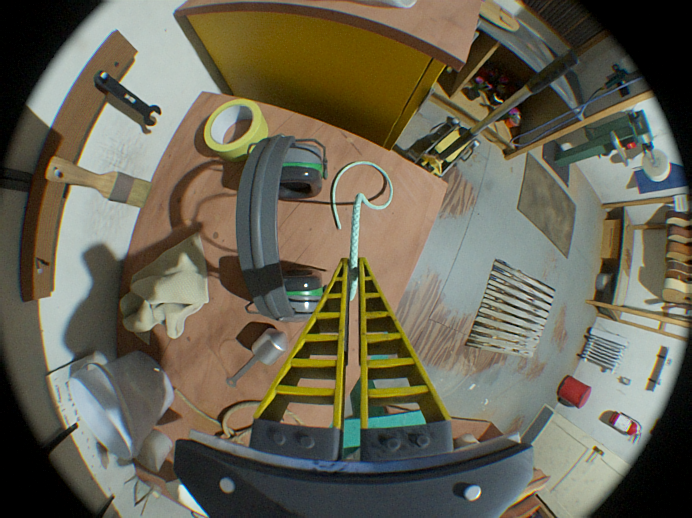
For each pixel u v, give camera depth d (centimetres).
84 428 17.9
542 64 47.7
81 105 9.3
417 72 21.2
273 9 14.5
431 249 128.5
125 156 23.8
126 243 32.6
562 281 138.6
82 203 18.2
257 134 29.8
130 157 25.1
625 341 86.5
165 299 29.5
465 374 135.9
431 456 5.4
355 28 17.1
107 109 14.9
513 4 36.7
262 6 13.9
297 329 35.8
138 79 16.9
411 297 129.5
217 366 35.4
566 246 136.0
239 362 35.6
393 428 5.9
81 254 20.8
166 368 34.8
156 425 35.3
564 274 138.4
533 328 138.4
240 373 35.5
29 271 8.6
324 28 18.2
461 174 127.0
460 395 137.1
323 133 34.2
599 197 138.7
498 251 131.7
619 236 116.6
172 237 33.5
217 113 28.1
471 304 132.5
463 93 109.9
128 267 33.1
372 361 8.2
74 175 12.9
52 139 7.4
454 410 137.9
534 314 136.9
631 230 106.0
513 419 145.4
